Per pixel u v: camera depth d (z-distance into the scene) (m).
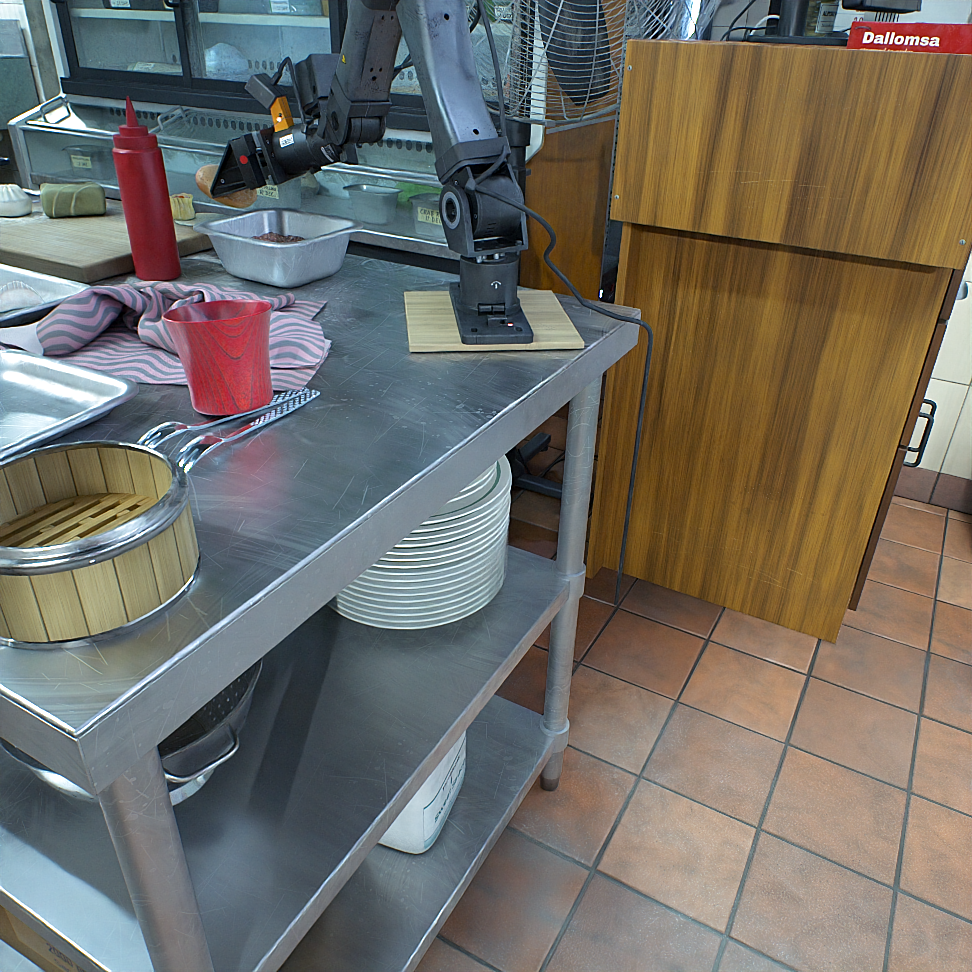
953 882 1.244
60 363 0.728
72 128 2.790
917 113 1.145
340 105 1.024
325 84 1.094
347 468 0.621
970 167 1.141
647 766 1.423
